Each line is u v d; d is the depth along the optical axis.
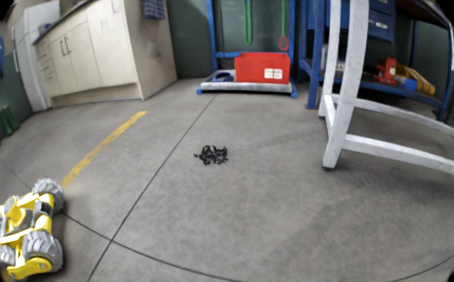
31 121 1.453
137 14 1.006
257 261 0.364
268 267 0.349
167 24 1.386
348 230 0.389
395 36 0.947
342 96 0.422
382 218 0.391
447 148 0.573
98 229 0.433
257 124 0.861
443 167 0.341
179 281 0.332
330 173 0.564
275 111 0.969
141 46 1.138
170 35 1.472
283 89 1.109
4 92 1.128
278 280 0.322
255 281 0.326
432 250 0.243
